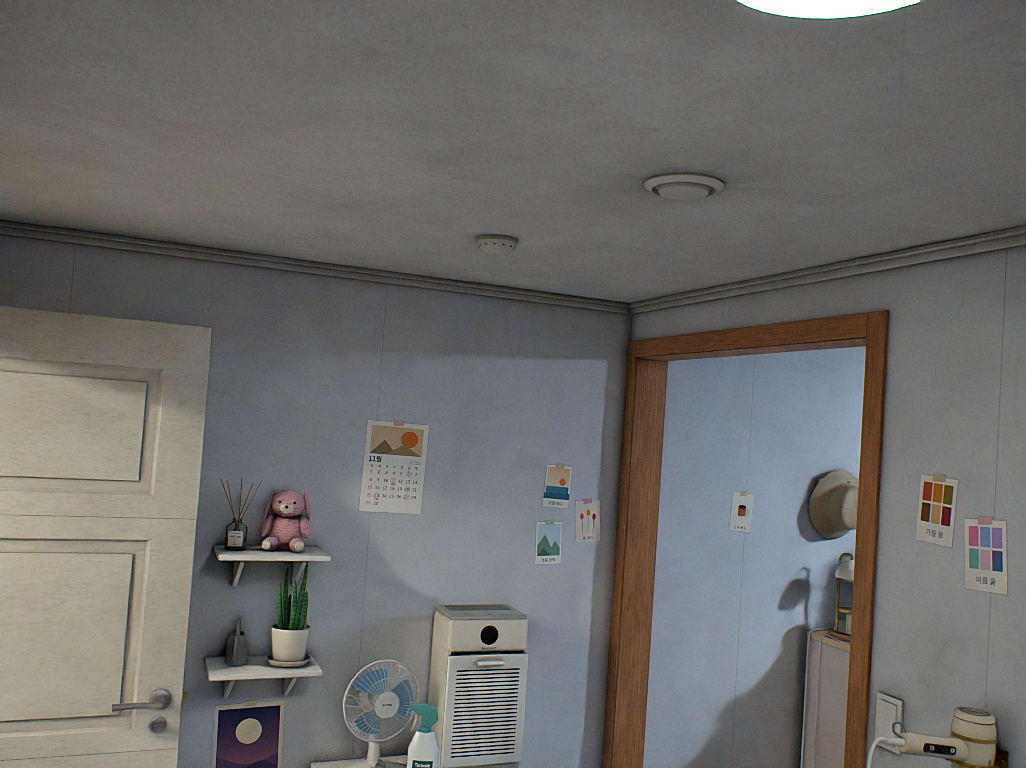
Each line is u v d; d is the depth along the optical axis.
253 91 1.358
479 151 1.579
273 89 1.343
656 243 2.233
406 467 2.980
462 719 2.787
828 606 3.654
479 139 1.513
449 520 3.036
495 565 3.099
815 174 1.579
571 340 3.219
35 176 1.981
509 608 2.978
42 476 2.395
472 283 3.045
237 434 2.775
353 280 2.919
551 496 3.182
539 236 2.245
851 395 3.711
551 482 3.182
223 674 2.564
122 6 1.095
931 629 1.989
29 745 2.374
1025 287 1.841
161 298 2.695
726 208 1.851
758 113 1.306
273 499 2.736
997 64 1.090
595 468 3.251
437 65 1.210
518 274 2.825
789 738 3.572
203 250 2.714
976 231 1.899
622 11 1.019
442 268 2.810
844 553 3.537
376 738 2.768
